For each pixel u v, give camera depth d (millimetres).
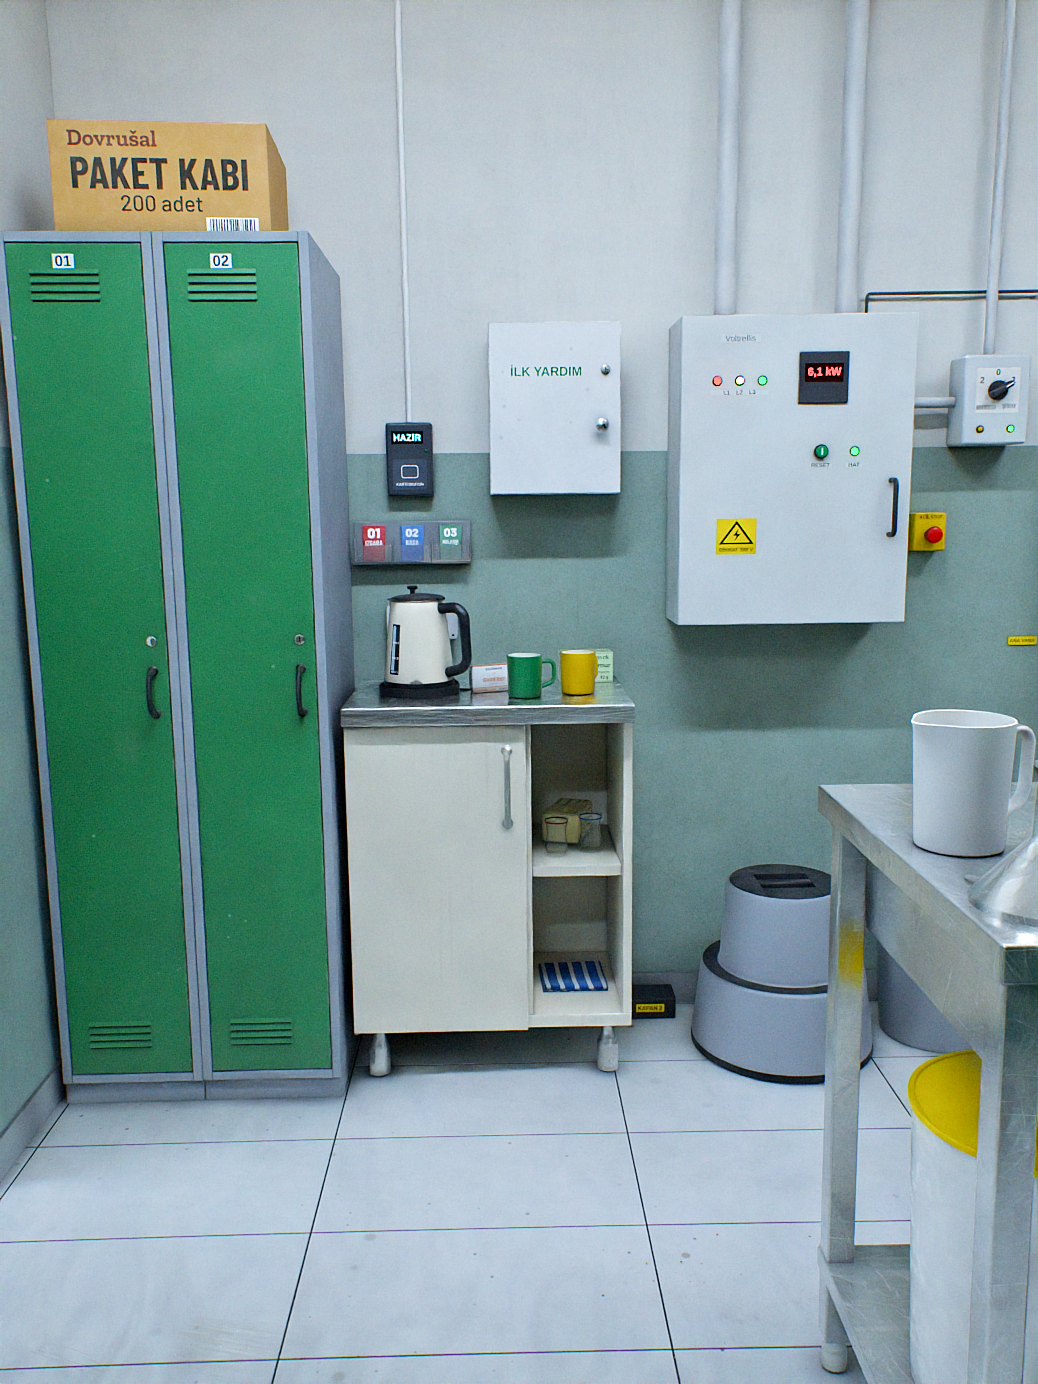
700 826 2902
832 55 2612
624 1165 2246
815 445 2561
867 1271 1663
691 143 2636
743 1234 2034
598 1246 2004
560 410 2598
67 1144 2349
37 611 2322
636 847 2908
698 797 2890
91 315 2230
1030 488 2779
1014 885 1106
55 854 2407
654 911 2937
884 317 2519
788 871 2752
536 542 2777
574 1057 2681
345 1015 2568
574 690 2526
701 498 2575
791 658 2836
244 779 2387
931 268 2691
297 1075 2497
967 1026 1268
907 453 2568
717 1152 2287
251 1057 2488
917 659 2842
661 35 2598
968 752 1263
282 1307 1865
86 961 2445
